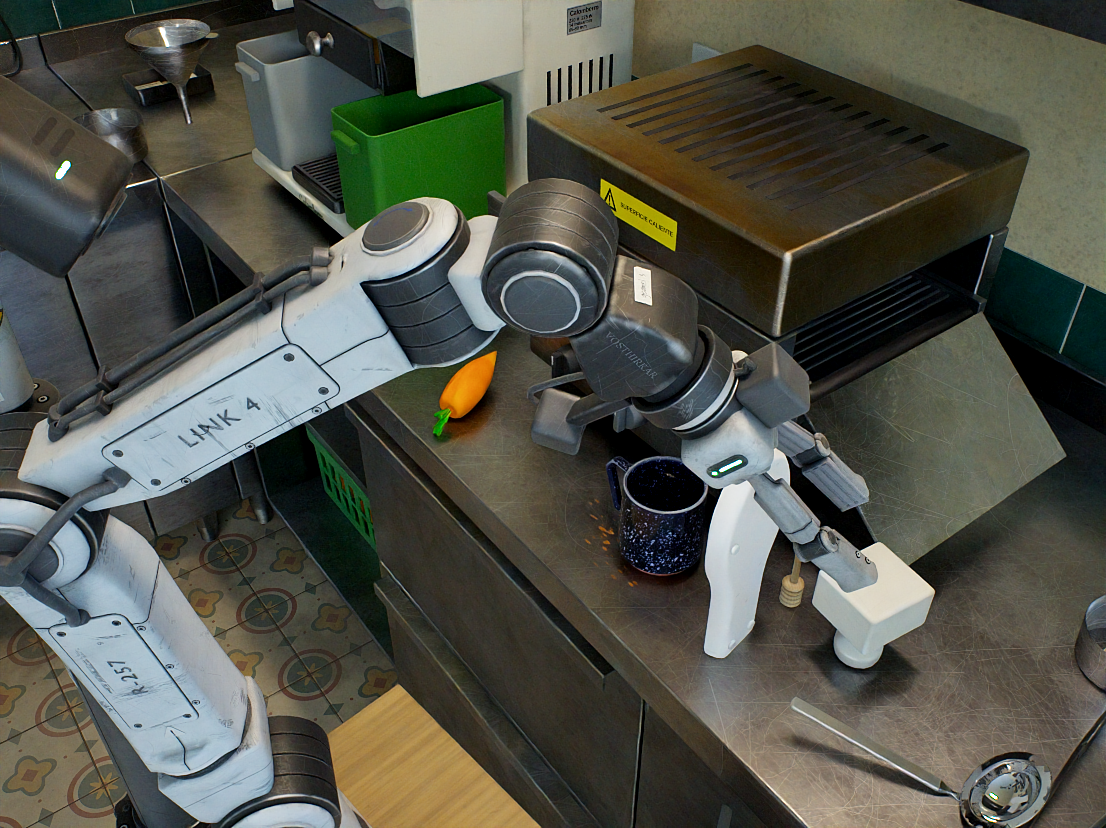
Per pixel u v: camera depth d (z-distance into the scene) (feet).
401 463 4.063
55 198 1.396
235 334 1.378
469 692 4.576
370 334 1.334
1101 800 2.701
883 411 3.198
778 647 3.090
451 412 3.887
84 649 1.683
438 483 3.859
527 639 3.910
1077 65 3.483
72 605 1.567
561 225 1.231
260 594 7.116
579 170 3.349
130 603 1.631
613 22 4.679
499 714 4.487
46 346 5.710
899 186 3.038
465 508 3.731
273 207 5.271
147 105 6.280
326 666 6.643
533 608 3.516
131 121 5.806
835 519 3.511
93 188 1.431
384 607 6.321
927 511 3.144
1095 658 2.936
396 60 4.449
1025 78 3.648
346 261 1.324
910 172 3.110
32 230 1.408
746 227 2.849
